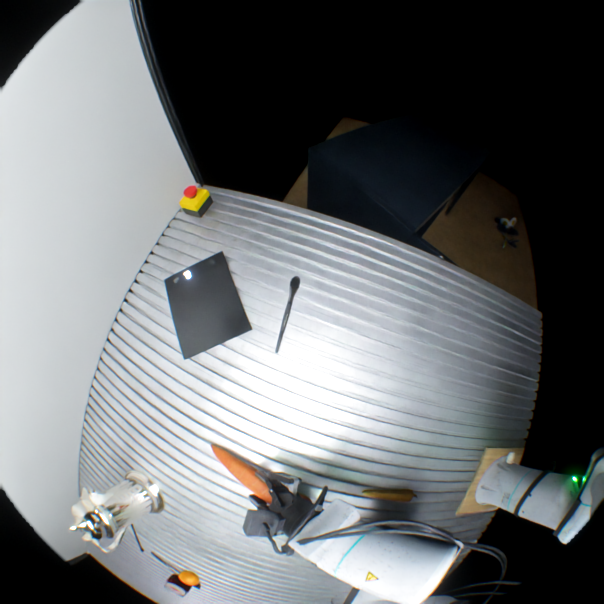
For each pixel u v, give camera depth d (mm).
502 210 1765
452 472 334
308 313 482
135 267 497
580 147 599
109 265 404
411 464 355
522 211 1794
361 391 422
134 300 483
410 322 477
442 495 310
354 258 534
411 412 412
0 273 106
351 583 81
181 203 534
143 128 332
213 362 438
